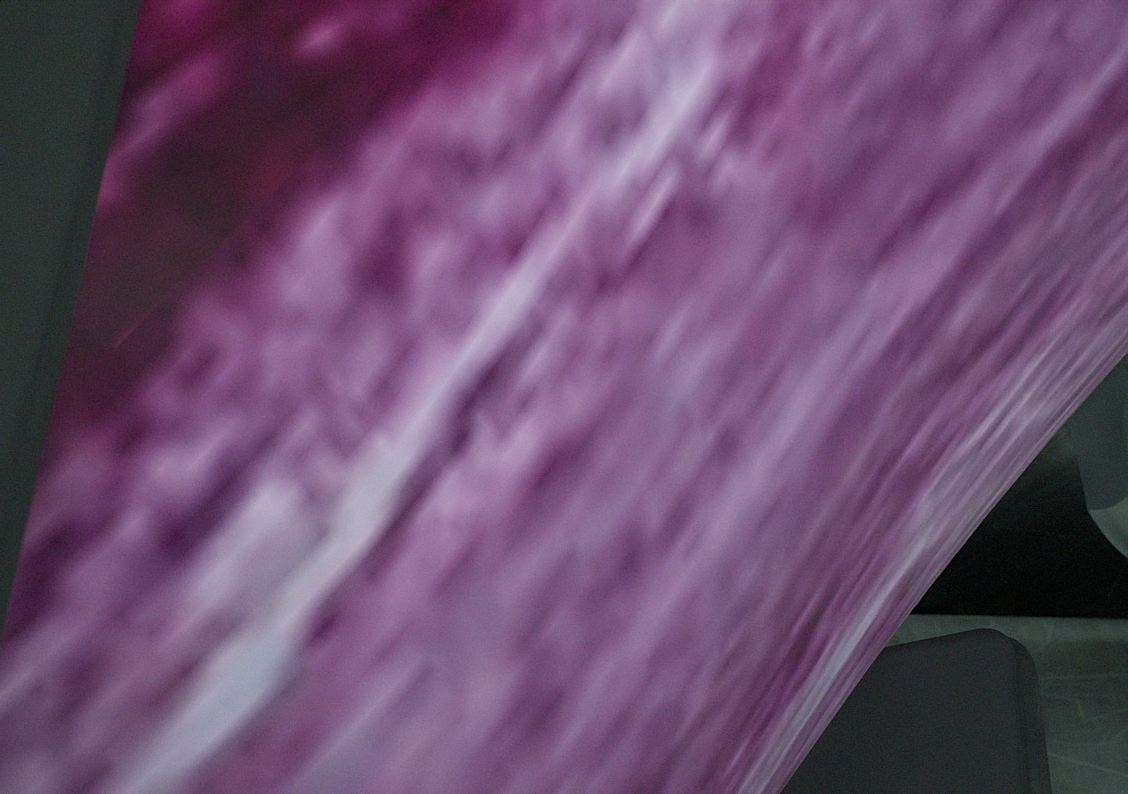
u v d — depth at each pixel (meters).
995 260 0.110
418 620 0.092
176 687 0.088
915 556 0.117
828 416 0.104
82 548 0.085
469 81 0.092
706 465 0.100
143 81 0.086
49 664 0.085
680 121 0.097
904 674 0.131
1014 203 0.110
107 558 0.086
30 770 0.086
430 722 0.093
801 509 0.104
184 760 0.088
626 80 0.096
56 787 0.086
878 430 0.107
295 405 0.088
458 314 0.092
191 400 0.086
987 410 0.115
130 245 0.085
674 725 0.102
